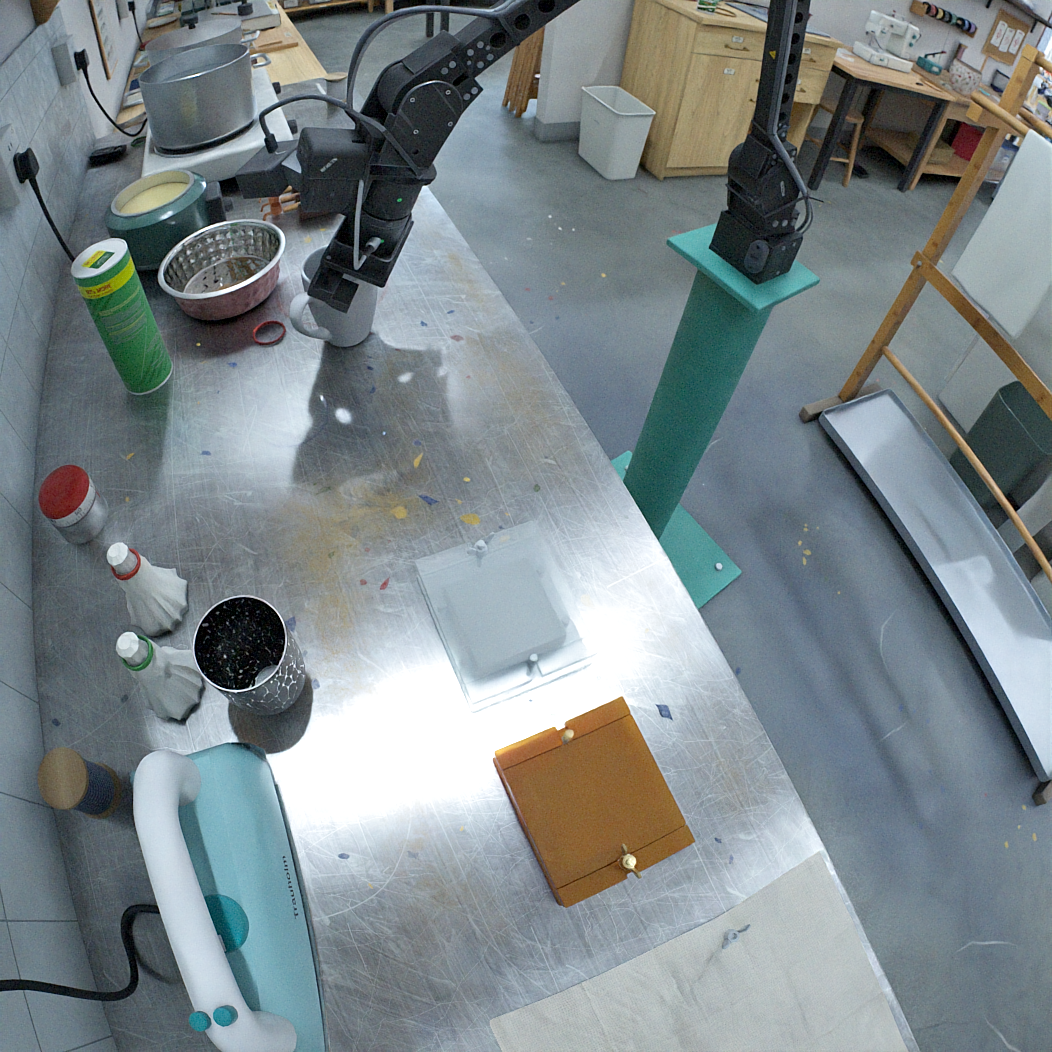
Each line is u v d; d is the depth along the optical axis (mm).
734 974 385
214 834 357
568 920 410
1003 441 1593
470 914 409
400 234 578
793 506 1701
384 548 570
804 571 1588
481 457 631
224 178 890
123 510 568
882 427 1836
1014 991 943
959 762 1302
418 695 500
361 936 392
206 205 770
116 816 414
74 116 894
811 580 1575
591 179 2605
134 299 559
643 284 2184
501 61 3527
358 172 479
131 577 445
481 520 593
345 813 443
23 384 590
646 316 2084
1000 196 1003
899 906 1107
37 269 675
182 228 742
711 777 476
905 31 2336
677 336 975
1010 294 1079
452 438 642
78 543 539
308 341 706
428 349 708
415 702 497
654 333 2038
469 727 489
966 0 2511
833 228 2649
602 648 533
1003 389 1610
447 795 458
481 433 648
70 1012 284
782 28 502
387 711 491
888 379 2059
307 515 582
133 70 1553
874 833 1210
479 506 601
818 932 400
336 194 487
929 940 1052
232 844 356
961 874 1137
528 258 2212
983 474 1441
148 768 328
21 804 361
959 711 1380
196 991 251
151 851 288
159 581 483
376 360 694
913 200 3082
